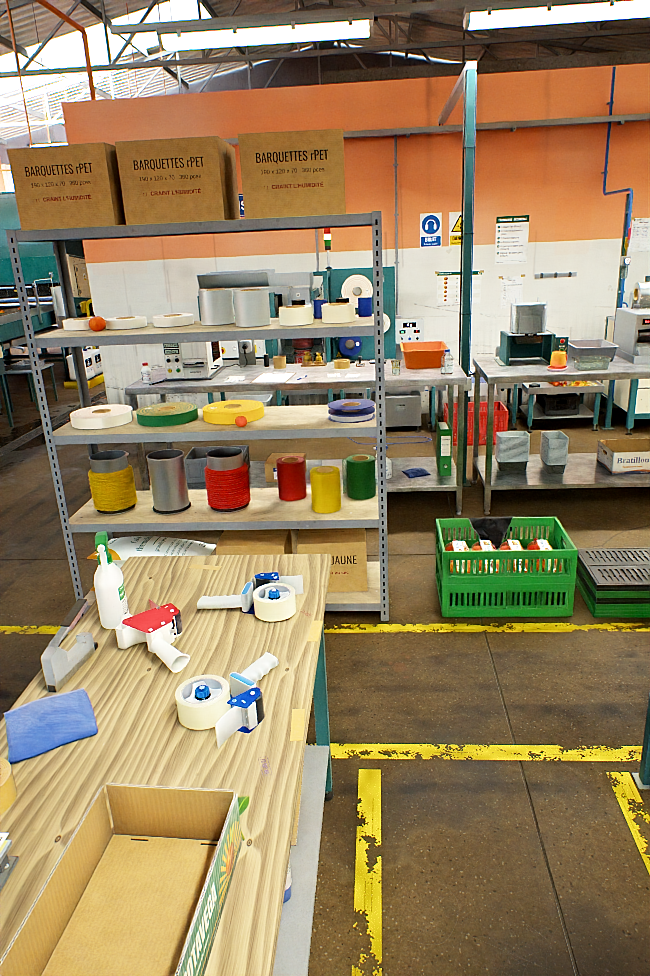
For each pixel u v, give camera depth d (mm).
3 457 6217
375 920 1832
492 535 3496
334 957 1743
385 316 6263
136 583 1875
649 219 6299
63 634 1445
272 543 3284
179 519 3185
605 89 5976
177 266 6717
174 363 4407
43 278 9552
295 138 2612
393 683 2803
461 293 4564
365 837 2088
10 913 951
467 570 3212
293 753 1223
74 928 921
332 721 2599
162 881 983
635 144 6104
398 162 6278
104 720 1333
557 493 4739
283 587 1702
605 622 3164
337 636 3155
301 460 3329
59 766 1219
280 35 4009
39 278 9555
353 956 1743
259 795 1134
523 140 6151
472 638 3089
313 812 1905
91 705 1373
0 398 8810
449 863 1988
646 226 6321
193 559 2002
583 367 4236
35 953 849
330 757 2202
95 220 2755
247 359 4871
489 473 4343
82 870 969
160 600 1778
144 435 3020
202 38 4030
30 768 1218
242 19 4021
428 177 6303
